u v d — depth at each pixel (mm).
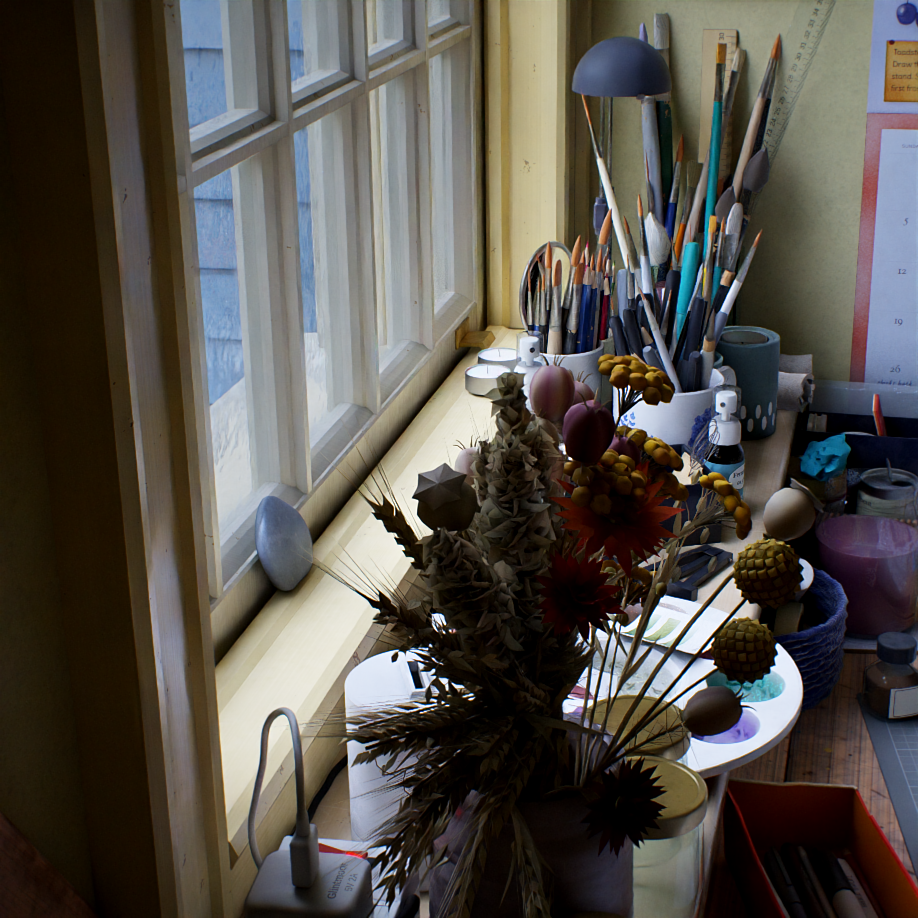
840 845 1118
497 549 625
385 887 713
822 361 1603
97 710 680
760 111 1491
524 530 615
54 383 630
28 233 611
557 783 724
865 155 1519
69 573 660
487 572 635
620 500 631
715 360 1421
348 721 762
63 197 602
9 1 580
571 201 1571
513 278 1588
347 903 688
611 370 676
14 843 613
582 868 721
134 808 694
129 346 634
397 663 870
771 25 1504
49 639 658
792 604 1292
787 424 1489
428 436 1325
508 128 1538
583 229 1595
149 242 680
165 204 682
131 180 658
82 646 671
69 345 623
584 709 768
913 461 1505
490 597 630
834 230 1556
